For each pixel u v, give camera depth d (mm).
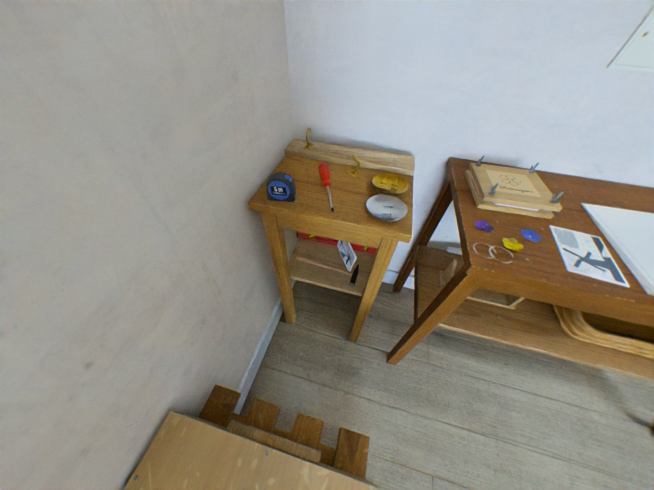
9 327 242
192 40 374
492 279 514
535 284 455
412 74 650
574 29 517
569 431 937
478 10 534
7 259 229
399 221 549
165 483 431
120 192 319
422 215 986
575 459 880
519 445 902
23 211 233
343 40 635
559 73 573
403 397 997
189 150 417
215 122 465
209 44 408
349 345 1135
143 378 431
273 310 1121
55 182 251
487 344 1161
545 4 503
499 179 621
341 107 760
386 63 647
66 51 237
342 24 612
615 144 646
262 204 574
